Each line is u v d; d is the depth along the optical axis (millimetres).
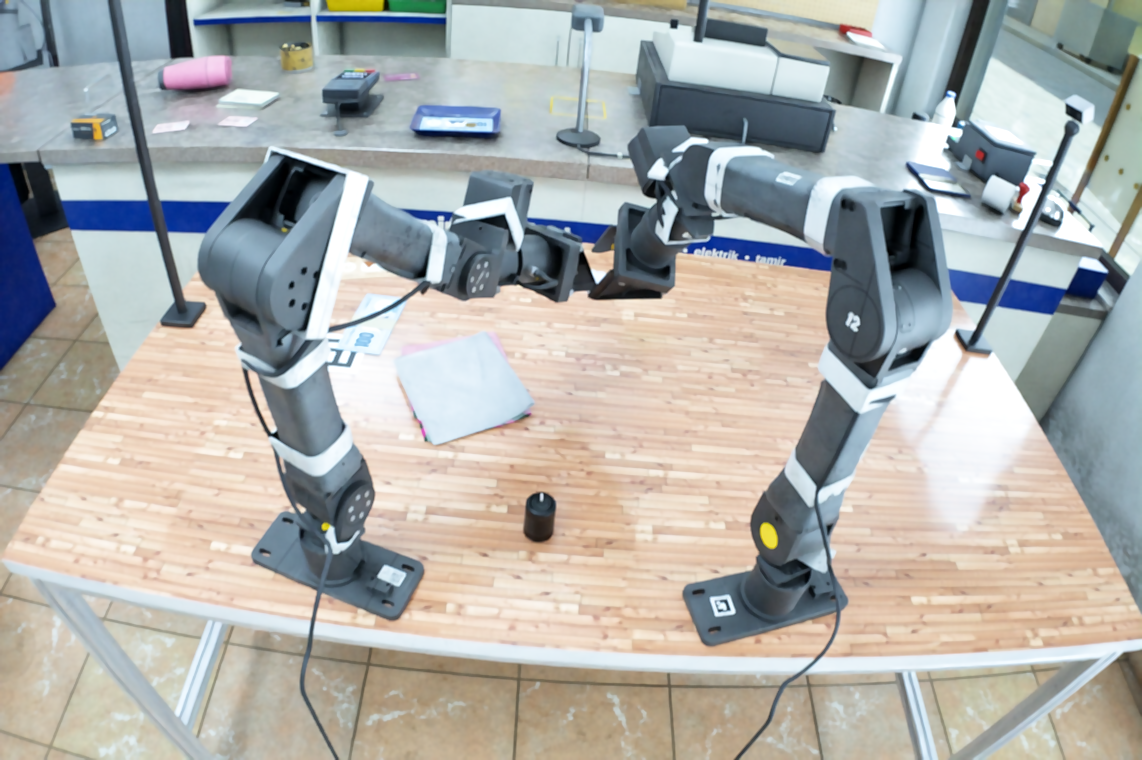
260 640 1437
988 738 951
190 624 1440
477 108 1405
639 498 835
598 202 1346
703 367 1039
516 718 1369
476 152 1262
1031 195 1466
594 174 1276
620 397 972
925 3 2812
